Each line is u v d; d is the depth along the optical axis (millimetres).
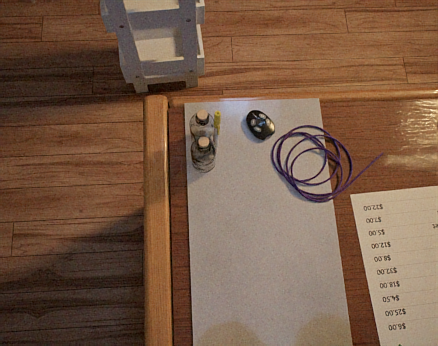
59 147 1438
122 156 1437
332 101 711
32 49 1542
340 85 1546
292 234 638
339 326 603
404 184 671
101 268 1329
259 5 1633
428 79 1567
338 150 679
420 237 647
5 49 1537
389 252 638
